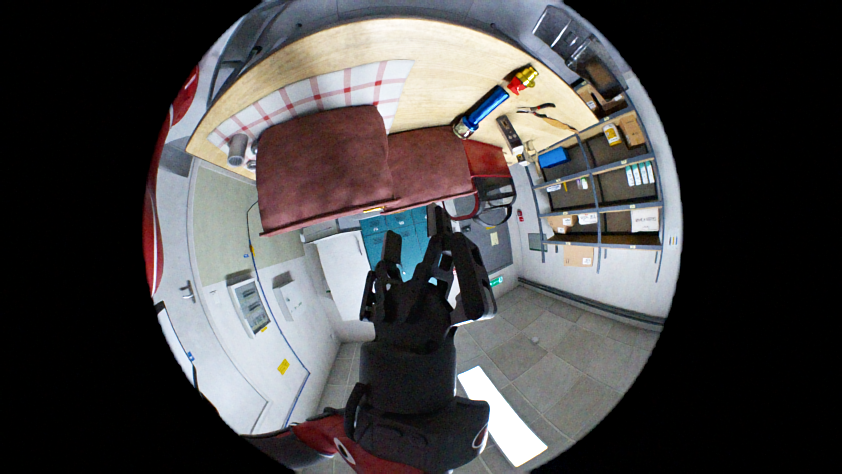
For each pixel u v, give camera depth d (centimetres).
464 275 8.6
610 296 56.5
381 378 6.0
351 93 15.7
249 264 87.1
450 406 5.4
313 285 205.2
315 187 16.8
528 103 20.5
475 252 10.8
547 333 112.0
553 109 19.9
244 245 85.2
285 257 153.8
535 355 92.6
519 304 202.6
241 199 85.8
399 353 7.1
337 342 199.6
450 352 7.8
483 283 9.0
